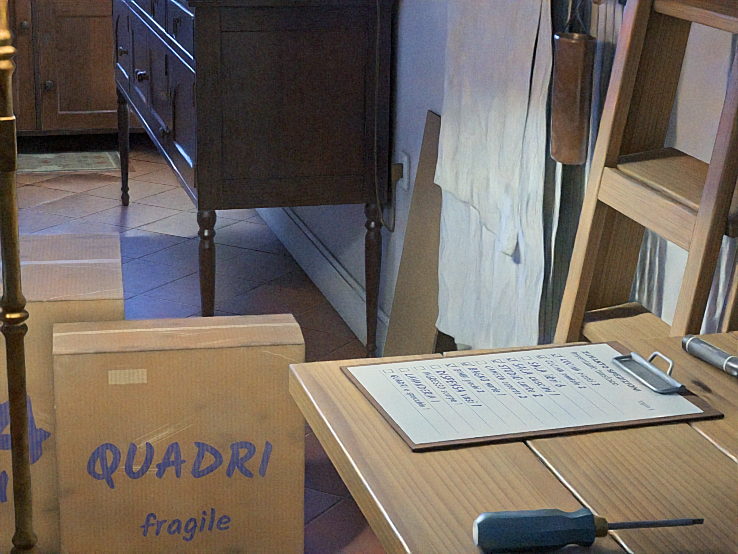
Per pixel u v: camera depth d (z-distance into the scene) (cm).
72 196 567.5
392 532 121.5
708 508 126.0
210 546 274.0
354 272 420.7
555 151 226.1
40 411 279.9
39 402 279.4
